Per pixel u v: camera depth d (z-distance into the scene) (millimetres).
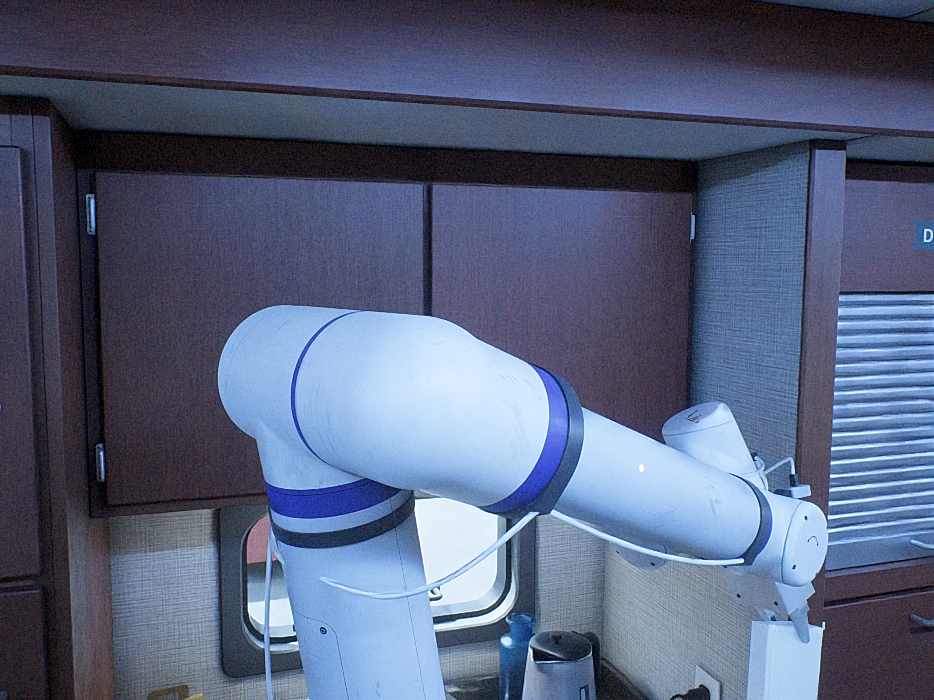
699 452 1133
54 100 965
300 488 711
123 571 1545
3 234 923
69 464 1024
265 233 1245
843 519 1548
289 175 1268
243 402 728
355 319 660
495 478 636
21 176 925
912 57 1143
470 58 946
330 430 622
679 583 1589
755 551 908
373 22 907
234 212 1228
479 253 1355
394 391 581
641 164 1456
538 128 1145
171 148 1212
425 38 927
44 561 988
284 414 673
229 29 861
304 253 1266
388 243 1306
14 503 953
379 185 1293
